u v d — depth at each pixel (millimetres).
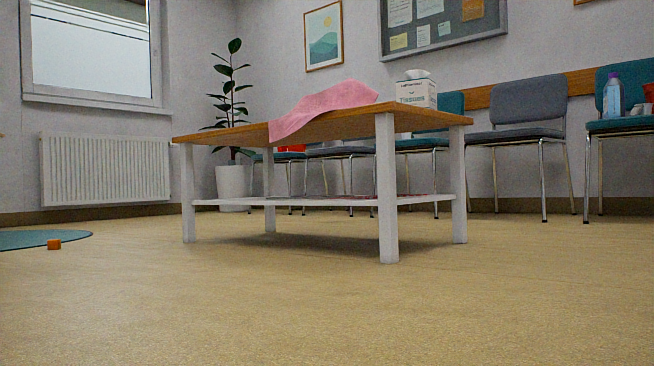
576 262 1222
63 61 3663
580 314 765
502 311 797
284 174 4376
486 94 3083
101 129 3740
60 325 802
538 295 896
